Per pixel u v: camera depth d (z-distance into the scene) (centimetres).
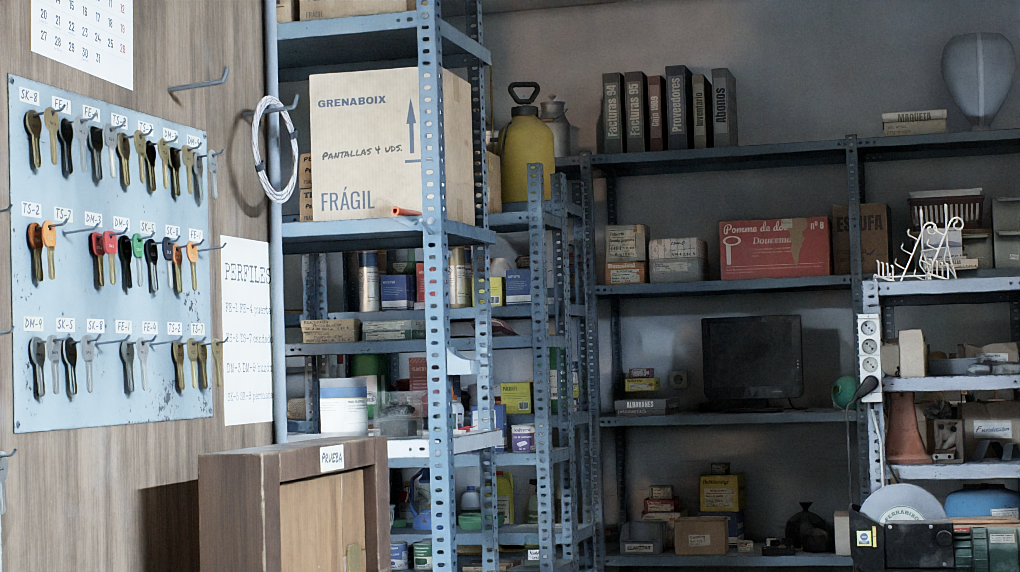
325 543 186.7
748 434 682.6
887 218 639.5
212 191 189.4
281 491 175.3
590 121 704.0
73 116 164.9
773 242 632.8
